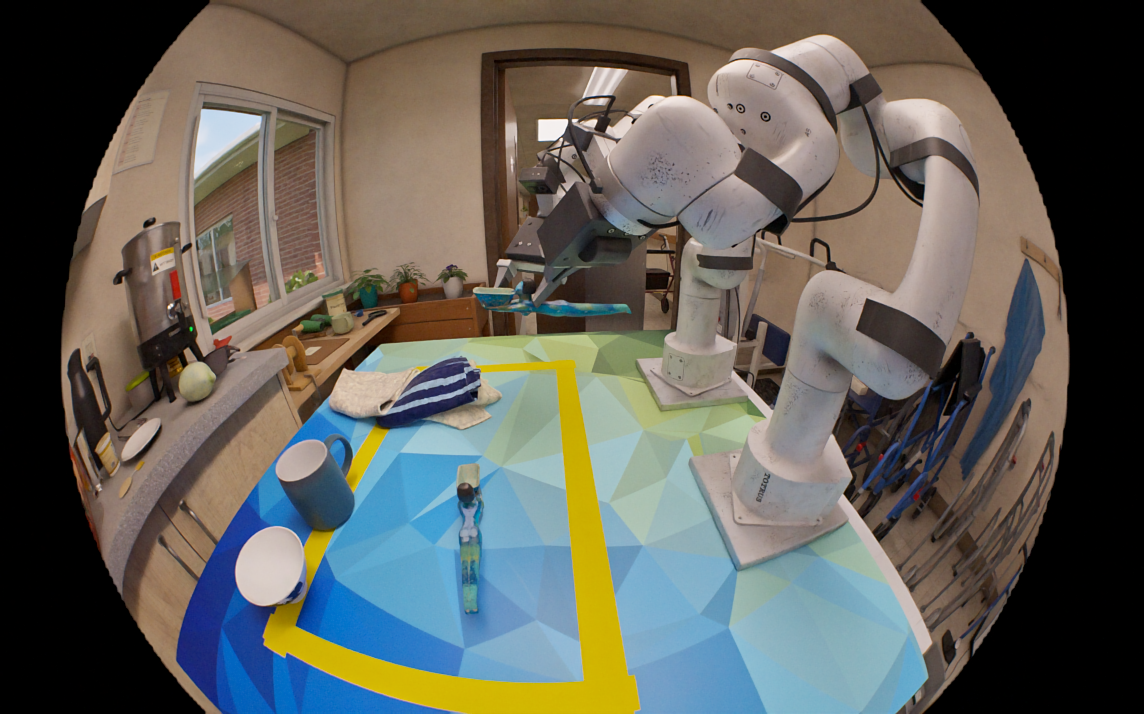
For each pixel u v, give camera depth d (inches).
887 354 5.56
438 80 48.72
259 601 5.79
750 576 9.91
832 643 5.48
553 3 35.90
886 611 5.21
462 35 43.53
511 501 15.13
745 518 12.06
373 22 28.98
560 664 7.56
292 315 41.27
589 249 11.18
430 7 30.53
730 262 16.03
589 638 8.54
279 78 23.13
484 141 56.69
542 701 6.13
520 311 16.69
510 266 17.85
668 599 9.77
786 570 9.61
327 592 8.68
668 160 7.17
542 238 12.04
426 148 56.07
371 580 9.94
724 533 11.97
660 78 73.80
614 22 43.26
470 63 47.70
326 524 11.50
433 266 67.98
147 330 8.50
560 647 8.23
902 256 39.38
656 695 6.04
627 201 8.81
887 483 31.32
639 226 9.79
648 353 30.68
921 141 3.08
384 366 29.58
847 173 49.32
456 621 8.96
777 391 71.83
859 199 48.32
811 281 9.69
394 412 19.97
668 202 8.32
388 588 9.79
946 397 25.68
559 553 12.30
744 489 12.71
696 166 6.82
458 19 37.68
